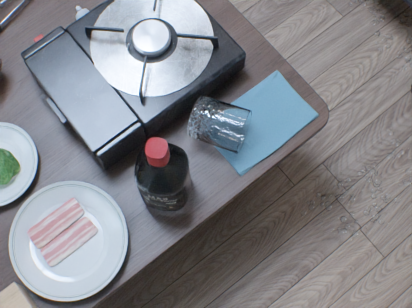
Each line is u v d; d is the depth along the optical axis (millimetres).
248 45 1240
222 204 1132
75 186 1127
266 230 1450
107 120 1089
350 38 1618
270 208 1468
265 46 1239
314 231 1448
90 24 1175
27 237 1104
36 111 1198
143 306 1395
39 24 1264
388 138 1523
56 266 1090
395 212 1460
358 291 1400
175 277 1416
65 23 1263
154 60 1147
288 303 1393
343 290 1401
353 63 1593
